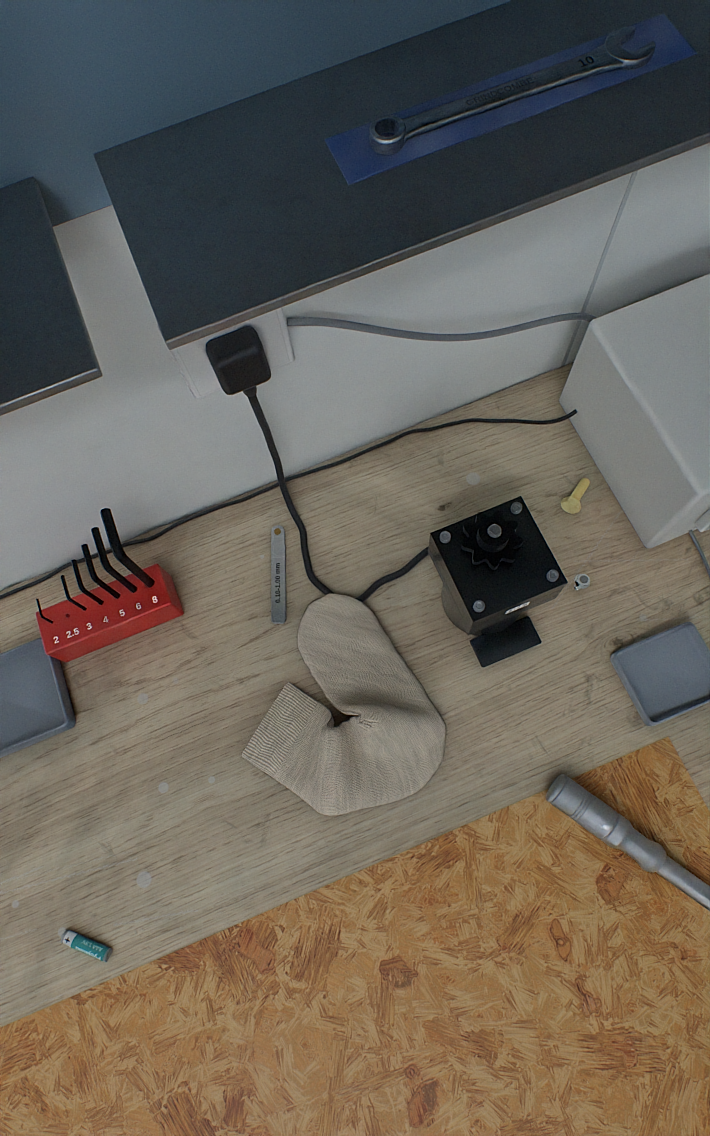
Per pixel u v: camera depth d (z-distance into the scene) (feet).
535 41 1.068
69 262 1.263
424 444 2.293
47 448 1.710
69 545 2.174
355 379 1.961
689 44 1.042
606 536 2.152
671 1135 1.676
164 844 1.965
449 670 2.059
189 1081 1.780
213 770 2.018
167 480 2.055
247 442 2.038
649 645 2.033
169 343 0.949
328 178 1.013
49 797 2.028
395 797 1.936
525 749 1.976
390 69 1.071
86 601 2.067
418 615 2.117
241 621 2.151
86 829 1.993
